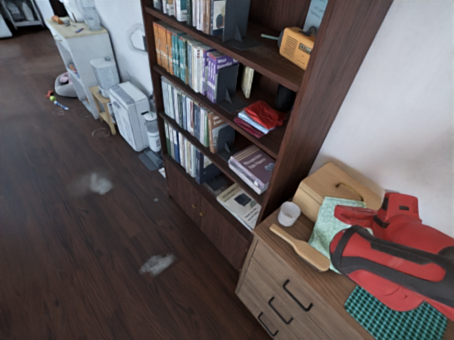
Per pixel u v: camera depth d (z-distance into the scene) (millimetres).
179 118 1213
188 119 1174
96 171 1983
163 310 1341
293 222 877
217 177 1449
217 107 929
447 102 645
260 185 957
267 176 968
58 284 1386
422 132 714
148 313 1325
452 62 607
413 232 466
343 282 743
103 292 1376
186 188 1492
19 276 1400
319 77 596
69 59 2351
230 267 1539
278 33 873
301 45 649
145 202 1819
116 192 1858
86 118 2447
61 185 1857
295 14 819
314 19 712
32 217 1655
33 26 3933
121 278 1435
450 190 728
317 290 720
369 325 666
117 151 2164
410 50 654
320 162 1035
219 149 1125
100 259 1501
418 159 752
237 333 1297
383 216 554
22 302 1315
